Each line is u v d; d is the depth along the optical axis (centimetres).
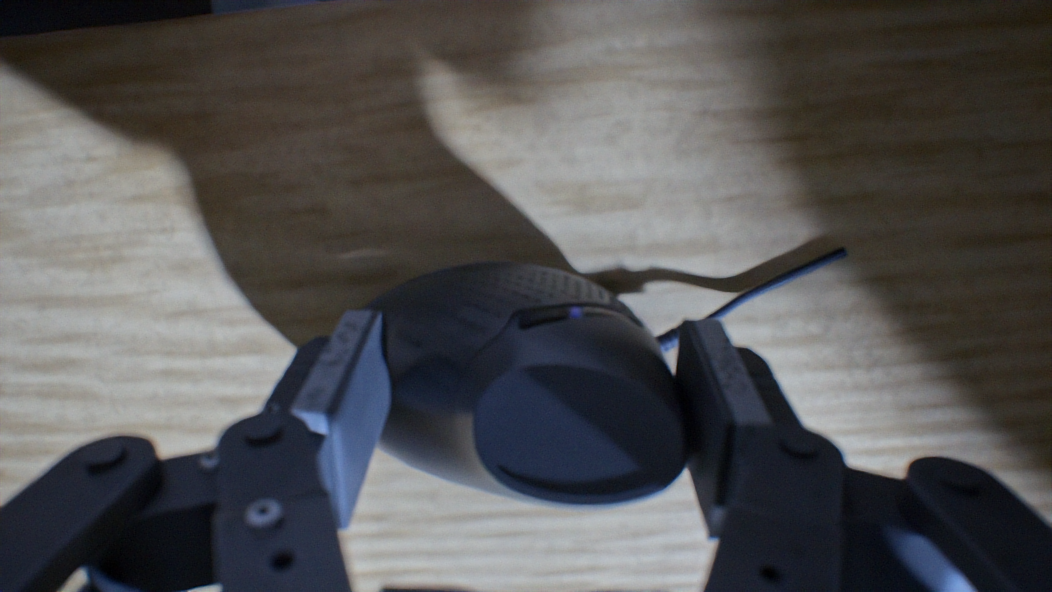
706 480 11.8
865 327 18.3
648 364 12.6
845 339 18.3
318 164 18.2
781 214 18.0
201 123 18.2
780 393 12.2
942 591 9.4
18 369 19.2
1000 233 17.8
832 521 8.7
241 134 18.2
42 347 19.1
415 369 14.5
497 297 14.6
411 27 17.7
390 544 19.5
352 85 17.9
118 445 9.5
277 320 18.8
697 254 18.2
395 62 17.8
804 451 9.7
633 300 18.4
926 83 17.4
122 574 9.6
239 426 10.2
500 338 13.5
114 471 9.3
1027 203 17.7
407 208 18.3
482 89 17.8
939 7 17.2
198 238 18.6
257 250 18.5
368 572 19.6
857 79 17.5
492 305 14.4
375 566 19.6
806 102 17.6
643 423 12.2
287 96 18.0
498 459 12.7
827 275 18.1
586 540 19.3
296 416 10.4
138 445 9.8
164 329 18.9
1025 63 17.3
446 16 17.6
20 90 18.2
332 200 18.3
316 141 18.1
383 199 18.3
